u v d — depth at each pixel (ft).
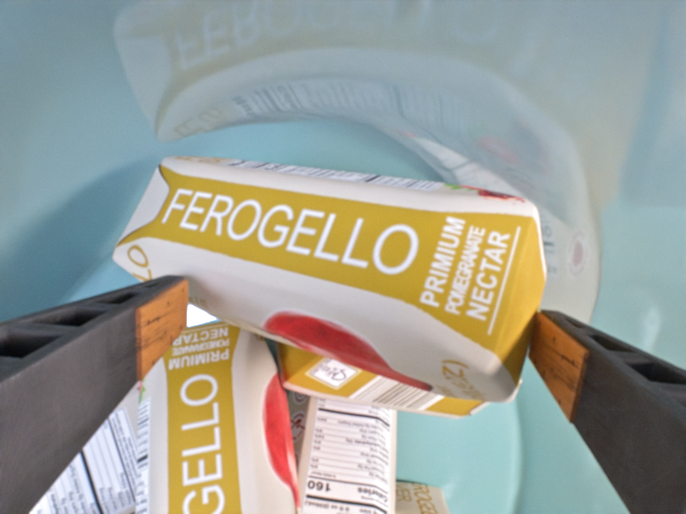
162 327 0.326
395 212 0.315
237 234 0.363
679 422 0.204
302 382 0.508
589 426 0.276
